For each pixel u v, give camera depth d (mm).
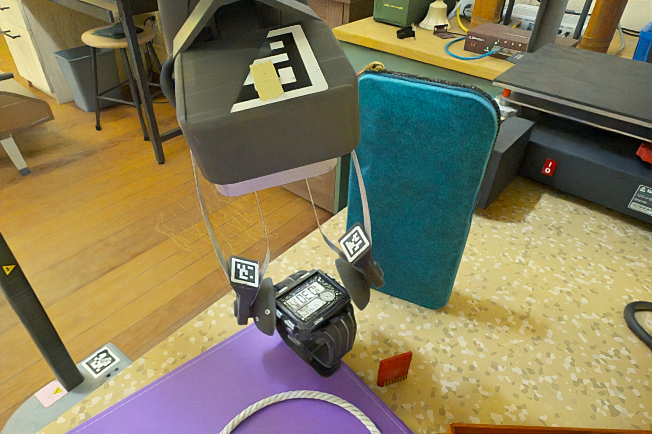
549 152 490
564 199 509
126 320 1293
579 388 319
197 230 1626
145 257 1505
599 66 555
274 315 285
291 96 122
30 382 1130
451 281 349
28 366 1166
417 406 305
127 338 1244
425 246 336
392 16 1140
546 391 317
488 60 958
